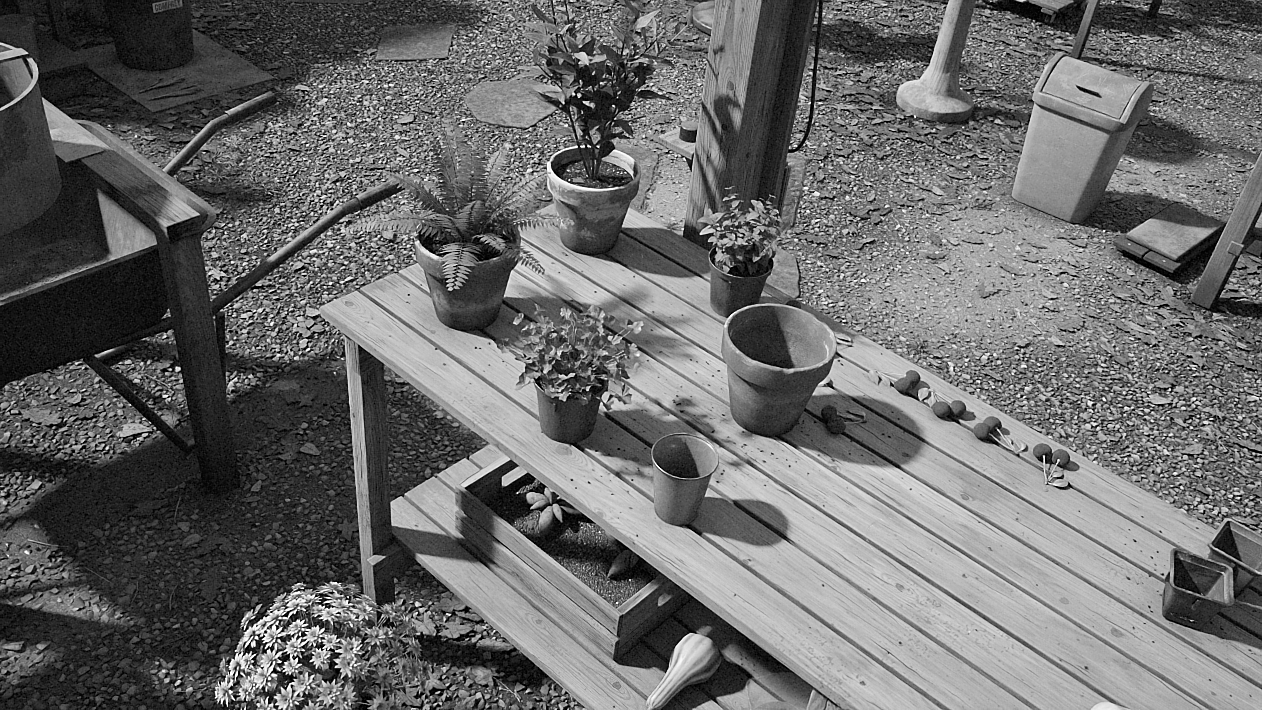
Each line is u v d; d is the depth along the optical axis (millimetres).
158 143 3702
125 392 2399
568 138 4001
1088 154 3685
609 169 1912
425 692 2145
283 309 3059
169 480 2513
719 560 1397
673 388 1657
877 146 4176
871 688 1266
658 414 1607
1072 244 3735
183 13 4060
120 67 4096
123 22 3981
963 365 3140
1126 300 3494
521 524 2038
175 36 4068
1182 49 5301
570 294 1823
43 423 2613
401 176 1645
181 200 2345
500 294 1700
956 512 1505
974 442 1623
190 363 2266
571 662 1862
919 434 1626
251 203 3459
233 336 2946
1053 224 3829
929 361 3139
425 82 4250
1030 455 1612
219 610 2254
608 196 1824
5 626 2175
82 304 2156
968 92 4640
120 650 2158
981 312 3358
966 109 4406
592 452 1531
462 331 1719
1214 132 4564
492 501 2073
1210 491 2816
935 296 3404
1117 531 1504
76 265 2501
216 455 2426
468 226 1641
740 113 1811
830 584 1383
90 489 2470
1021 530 1489
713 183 1912
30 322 2091
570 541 2015
